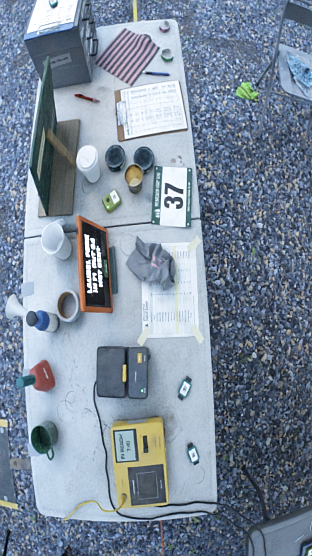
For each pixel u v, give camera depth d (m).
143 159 1.053
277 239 1.799
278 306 1.727
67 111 1.131
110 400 0.951
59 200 1.051
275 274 1.766
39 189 0.855
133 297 1.005
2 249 1.815
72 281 1.017
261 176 1.868
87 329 0.990
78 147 1.100
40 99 0.762
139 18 2.109
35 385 0.862
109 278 0.993
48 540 1.498
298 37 2.094
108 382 0.862
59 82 1.123
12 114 1.991
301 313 1.720
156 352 0.975
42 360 0.955
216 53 2.044
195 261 1.020
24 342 0.984
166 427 0.934
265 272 1.761
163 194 1.060
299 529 0.848
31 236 1.050
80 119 1.122
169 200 1.056
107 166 1.084
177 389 0.954
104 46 1.188
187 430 0.932
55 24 0.872
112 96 1.137
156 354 0.974
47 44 0.923
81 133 1.111
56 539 1.504
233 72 2.018
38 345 0.982
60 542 1.496
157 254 0.997
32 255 1.034
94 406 0.948
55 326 0.952
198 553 1.486
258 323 1.713
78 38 0.928
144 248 1.011
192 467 0.910
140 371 0.864
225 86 1.995
